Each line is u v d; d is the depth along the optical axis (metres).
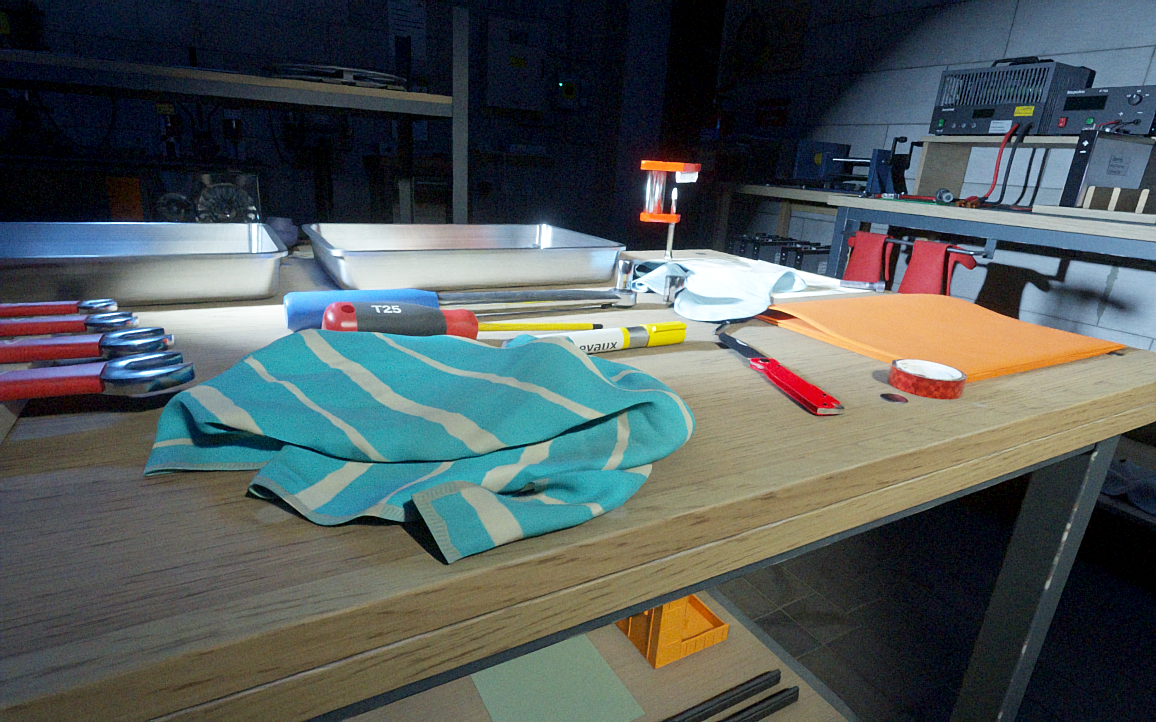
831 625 1.349
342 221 3.654
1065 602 1.473
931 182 2.158
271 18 3.190
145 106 3.053
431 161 3.385
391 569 0.195
